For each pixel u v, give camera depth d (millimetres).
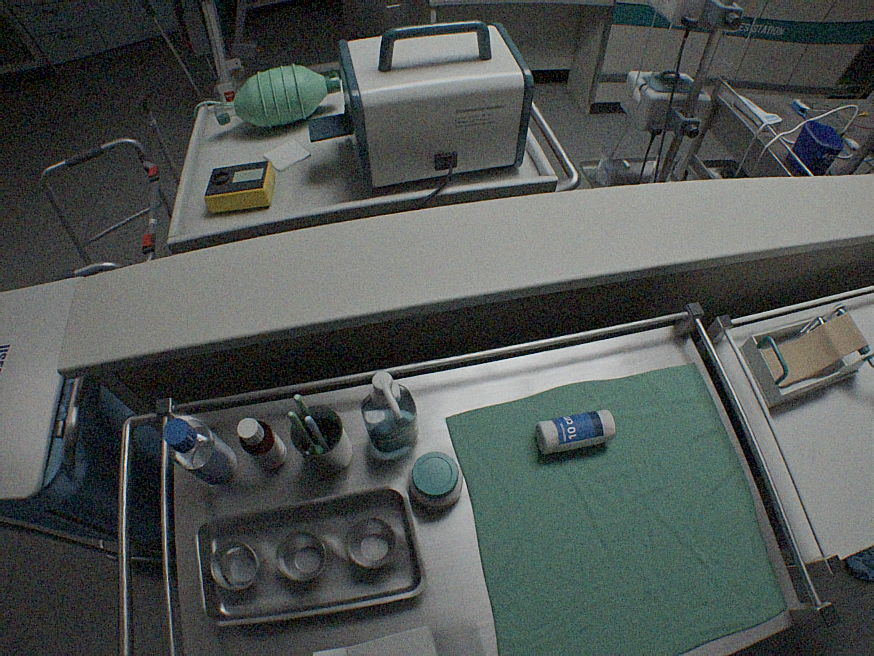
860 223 768
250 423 551
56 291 807
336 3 3581
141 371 685
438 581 550
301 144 951
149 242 1080
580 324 850
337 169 904
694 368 705
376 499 597
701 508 588
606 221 734
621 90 2441
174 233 782
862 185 839
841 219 771
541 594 538
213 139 976
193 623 505
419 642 493
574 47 2475
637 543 568
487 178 888
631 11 2020
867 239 764
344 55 722
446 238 710
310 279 670
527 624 518
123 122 2683
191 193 879
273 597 531
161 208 2191
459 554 568
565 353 722
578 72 2527
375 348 773
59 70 3233
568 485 613
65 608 1210
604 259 692
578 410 671
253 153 940
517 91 741
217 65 2192
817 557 571
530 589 542
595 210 747
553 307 782
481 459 634
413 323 736
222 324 629
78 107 2874
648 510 591
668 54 2258
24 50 3128
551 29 2358
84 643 1160
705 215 751
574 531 580
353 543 555
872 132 950
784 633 1181
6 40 2979
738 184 803
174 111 2698
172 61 3137
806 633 1176
